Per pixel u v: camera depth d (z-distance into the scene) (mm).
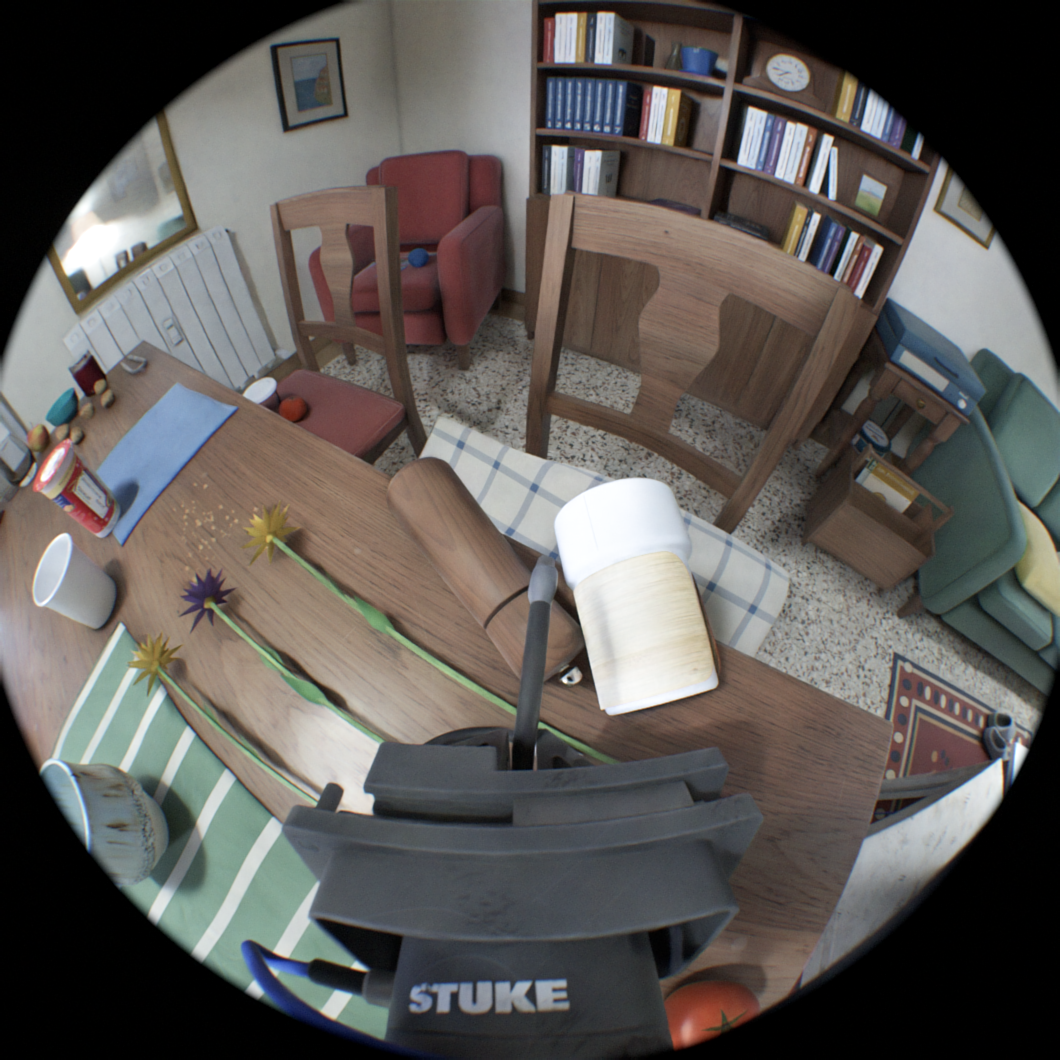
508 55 863
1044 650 515
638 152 1054
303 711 225
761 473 514
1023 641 613
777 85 507
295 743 212
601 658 204
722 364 1329
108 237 561
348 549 295
